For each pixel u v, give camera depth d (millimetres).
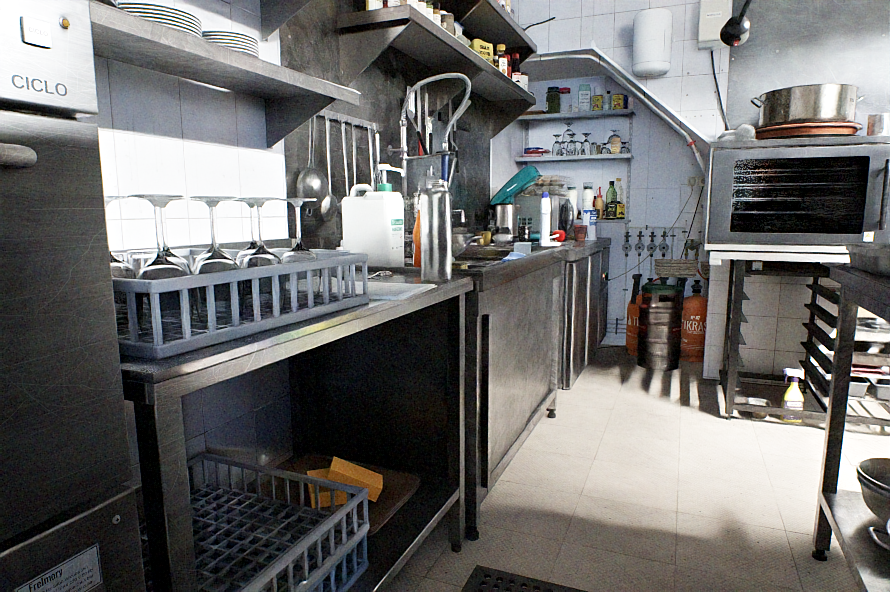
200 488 1445
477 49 3090
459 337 1618
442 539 1805
